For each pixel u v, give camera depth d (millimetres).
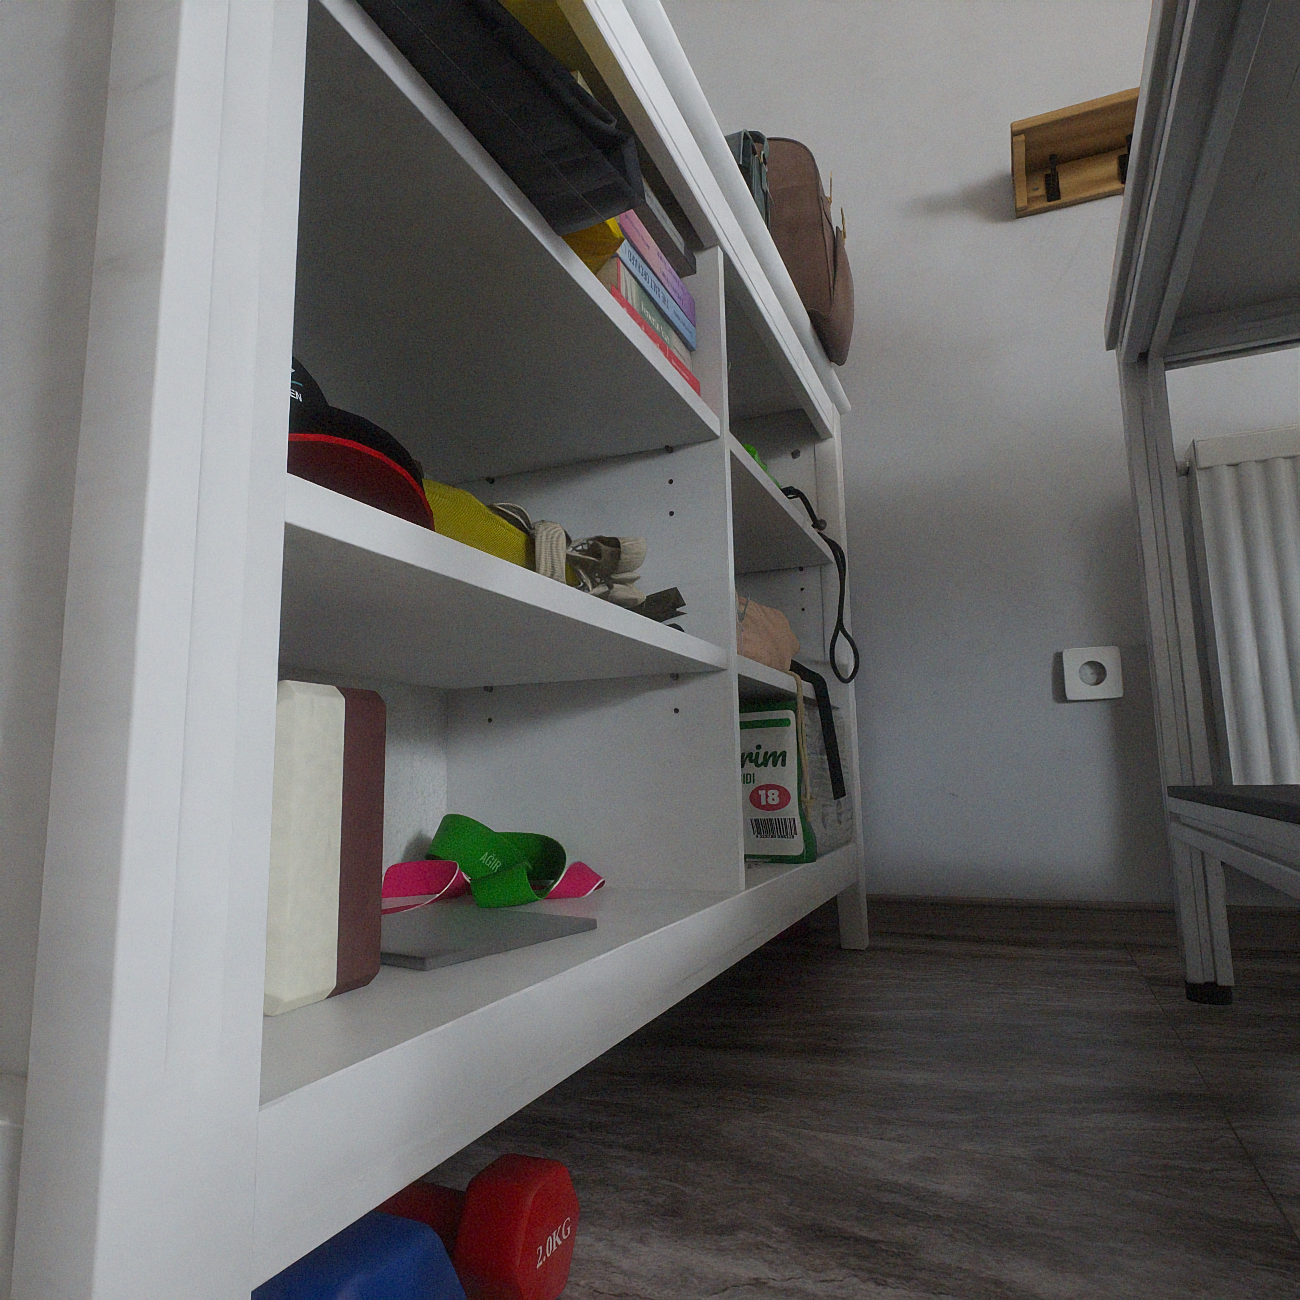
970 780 1398
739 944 741
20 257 356
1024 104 1505
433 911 637
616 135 486
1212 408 1332
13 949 303
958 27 1570
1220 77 625
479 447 838
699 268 861
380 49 389
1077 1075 733
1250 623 1193
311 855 403
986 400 1466
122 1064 233
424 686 877
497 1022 400
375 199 478
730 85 1740
